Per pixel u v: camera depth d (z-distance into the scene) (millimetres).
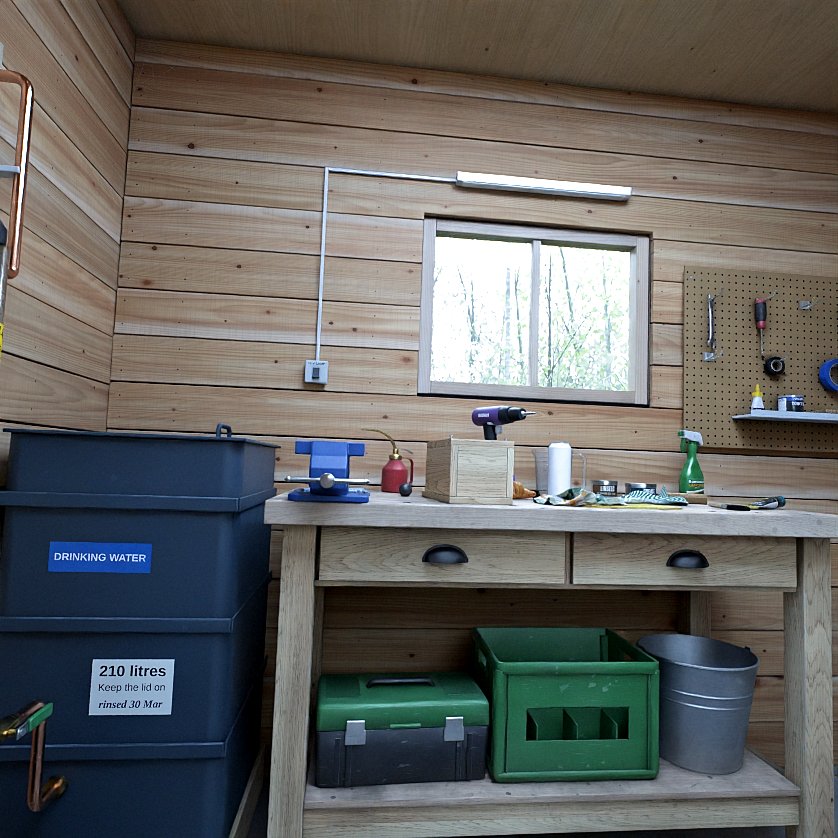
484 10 1692
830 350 2017
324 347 1849
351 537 1261
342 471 1161
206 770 1185
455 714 1322
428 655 1822
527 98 1982
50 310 1422
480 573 1287
